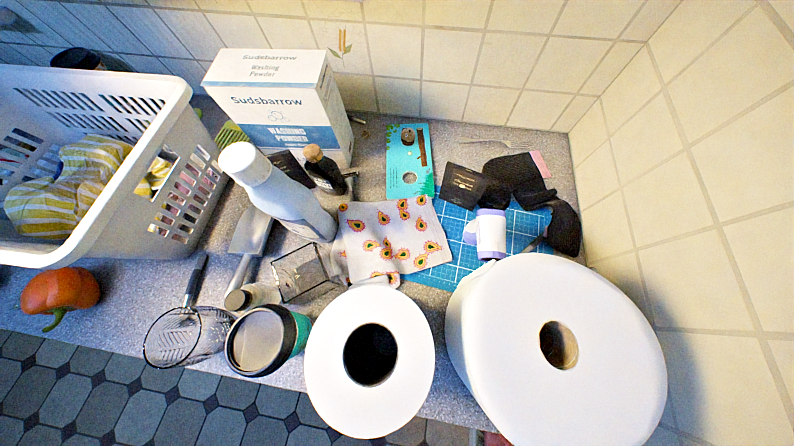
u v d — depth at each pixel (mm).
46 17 546
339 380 240
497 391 241
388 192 539
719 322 260
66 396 1153
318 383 239
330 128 454
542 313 270
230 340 317
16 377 1190
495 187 533
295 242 507
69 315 458
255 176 297
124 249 366
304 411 1109
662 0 356
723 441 244
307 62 397
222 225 527
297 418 1099
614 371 246
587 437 226
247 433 1081
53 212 454
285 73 387
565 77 482
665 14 370
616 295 273
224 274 483
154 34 542
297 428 1084
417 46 473
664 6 362
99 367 1200
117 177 334
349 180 547
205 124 649
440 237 491
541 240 478
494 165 569
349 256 468
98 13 517
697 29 325
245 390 1147
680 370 291
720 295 262
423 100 589
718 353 257
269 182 321
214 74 390
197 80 648
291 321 335
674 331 303
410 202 522
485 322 266
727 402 245
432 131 621
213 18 487
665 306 318
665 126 352
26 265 285
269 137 487
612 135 456
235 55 409
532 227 507
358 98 616
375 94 596
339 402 233
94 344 437
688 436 274
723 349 254
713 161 286
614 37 407
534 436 227
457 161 582
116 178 333
